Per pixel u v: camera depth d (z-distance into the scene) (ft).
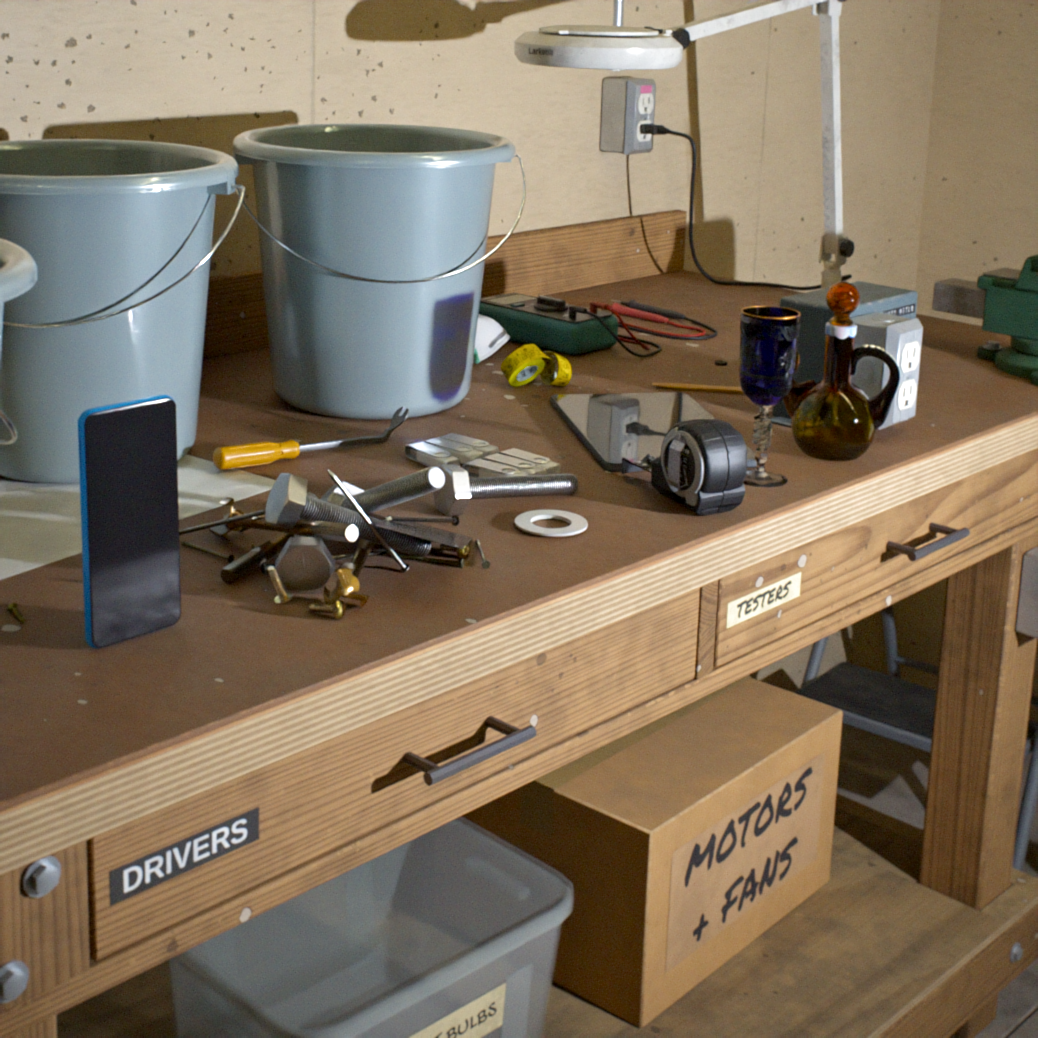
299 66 6.333
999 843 6.892
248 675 3.479
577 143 7.581
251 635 3.683
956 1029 6.589
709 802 6.130
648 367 6.219
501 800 6.332
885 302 5.522
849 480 4.917
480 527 4.422
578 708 4.399
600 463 4.996
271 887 3.687
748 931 6.541
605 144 7.663
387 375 5.332
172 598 3.699
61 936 3.289
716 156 8.372
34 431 4.591
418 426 5.354
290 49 6.287
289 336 5.397
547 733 4.320
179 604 3.716
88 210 4.417
